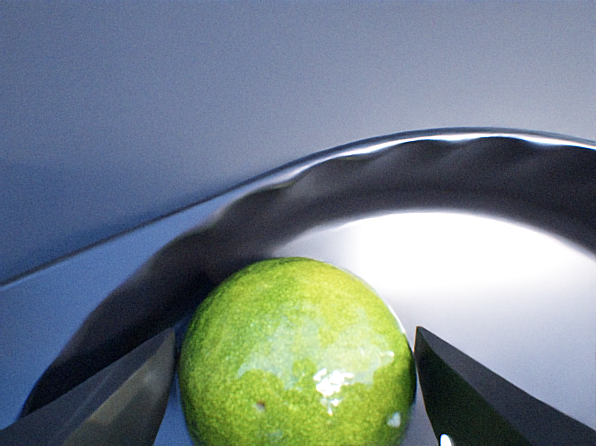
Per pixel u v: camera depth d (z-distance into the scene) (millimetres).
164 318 150
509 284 159
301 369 97
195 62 160
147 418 104
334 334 101
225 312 109
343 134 162
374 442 100
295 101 162
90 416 81
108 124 158
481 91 166
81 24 158
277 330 101
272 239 154
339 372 98
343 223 157
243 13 162
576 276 161
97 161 158
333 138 162
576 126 167
